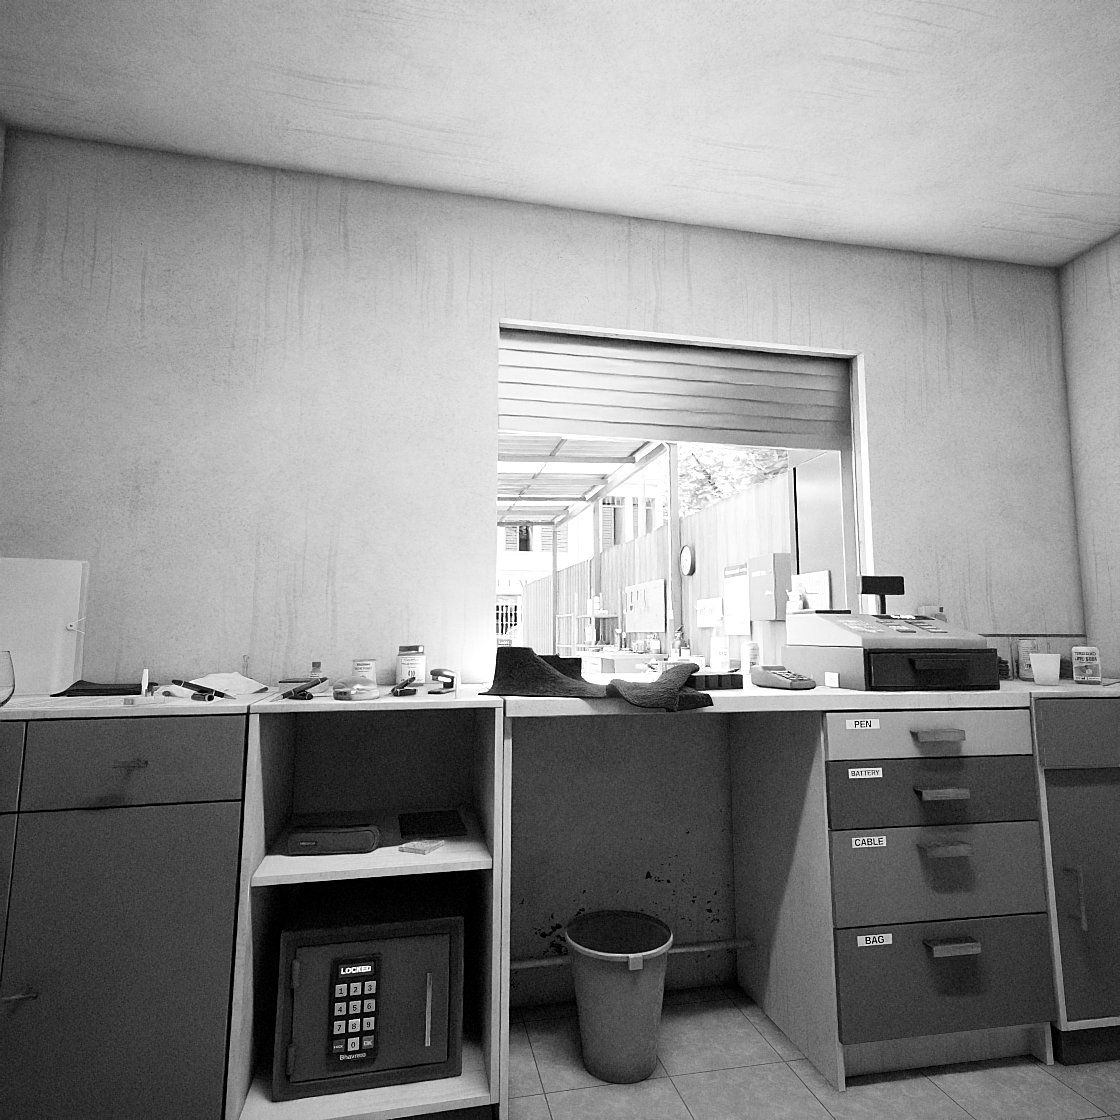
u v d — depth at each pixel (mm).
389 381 2103
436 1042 1511
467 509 2110
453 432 2127
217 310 2021
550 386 2340
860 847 1689
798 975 1803
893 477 2434
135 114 1898
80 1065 1315
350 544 2028
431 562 2071
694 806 2159
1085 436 2549
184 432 1967
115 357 1952
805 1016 1770
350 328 2095
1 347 1896
